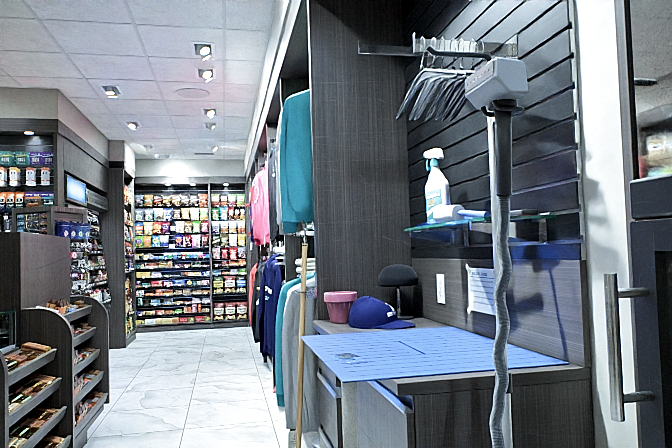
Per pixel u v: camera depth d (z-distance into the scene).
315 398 2.499
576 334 1.322
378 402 1.423
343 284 2.413
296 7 2.674
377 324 2.053
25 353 2.513
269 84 4.230
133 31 3.847
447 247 2.106
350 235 2.430
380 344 1.677
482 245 1.820
